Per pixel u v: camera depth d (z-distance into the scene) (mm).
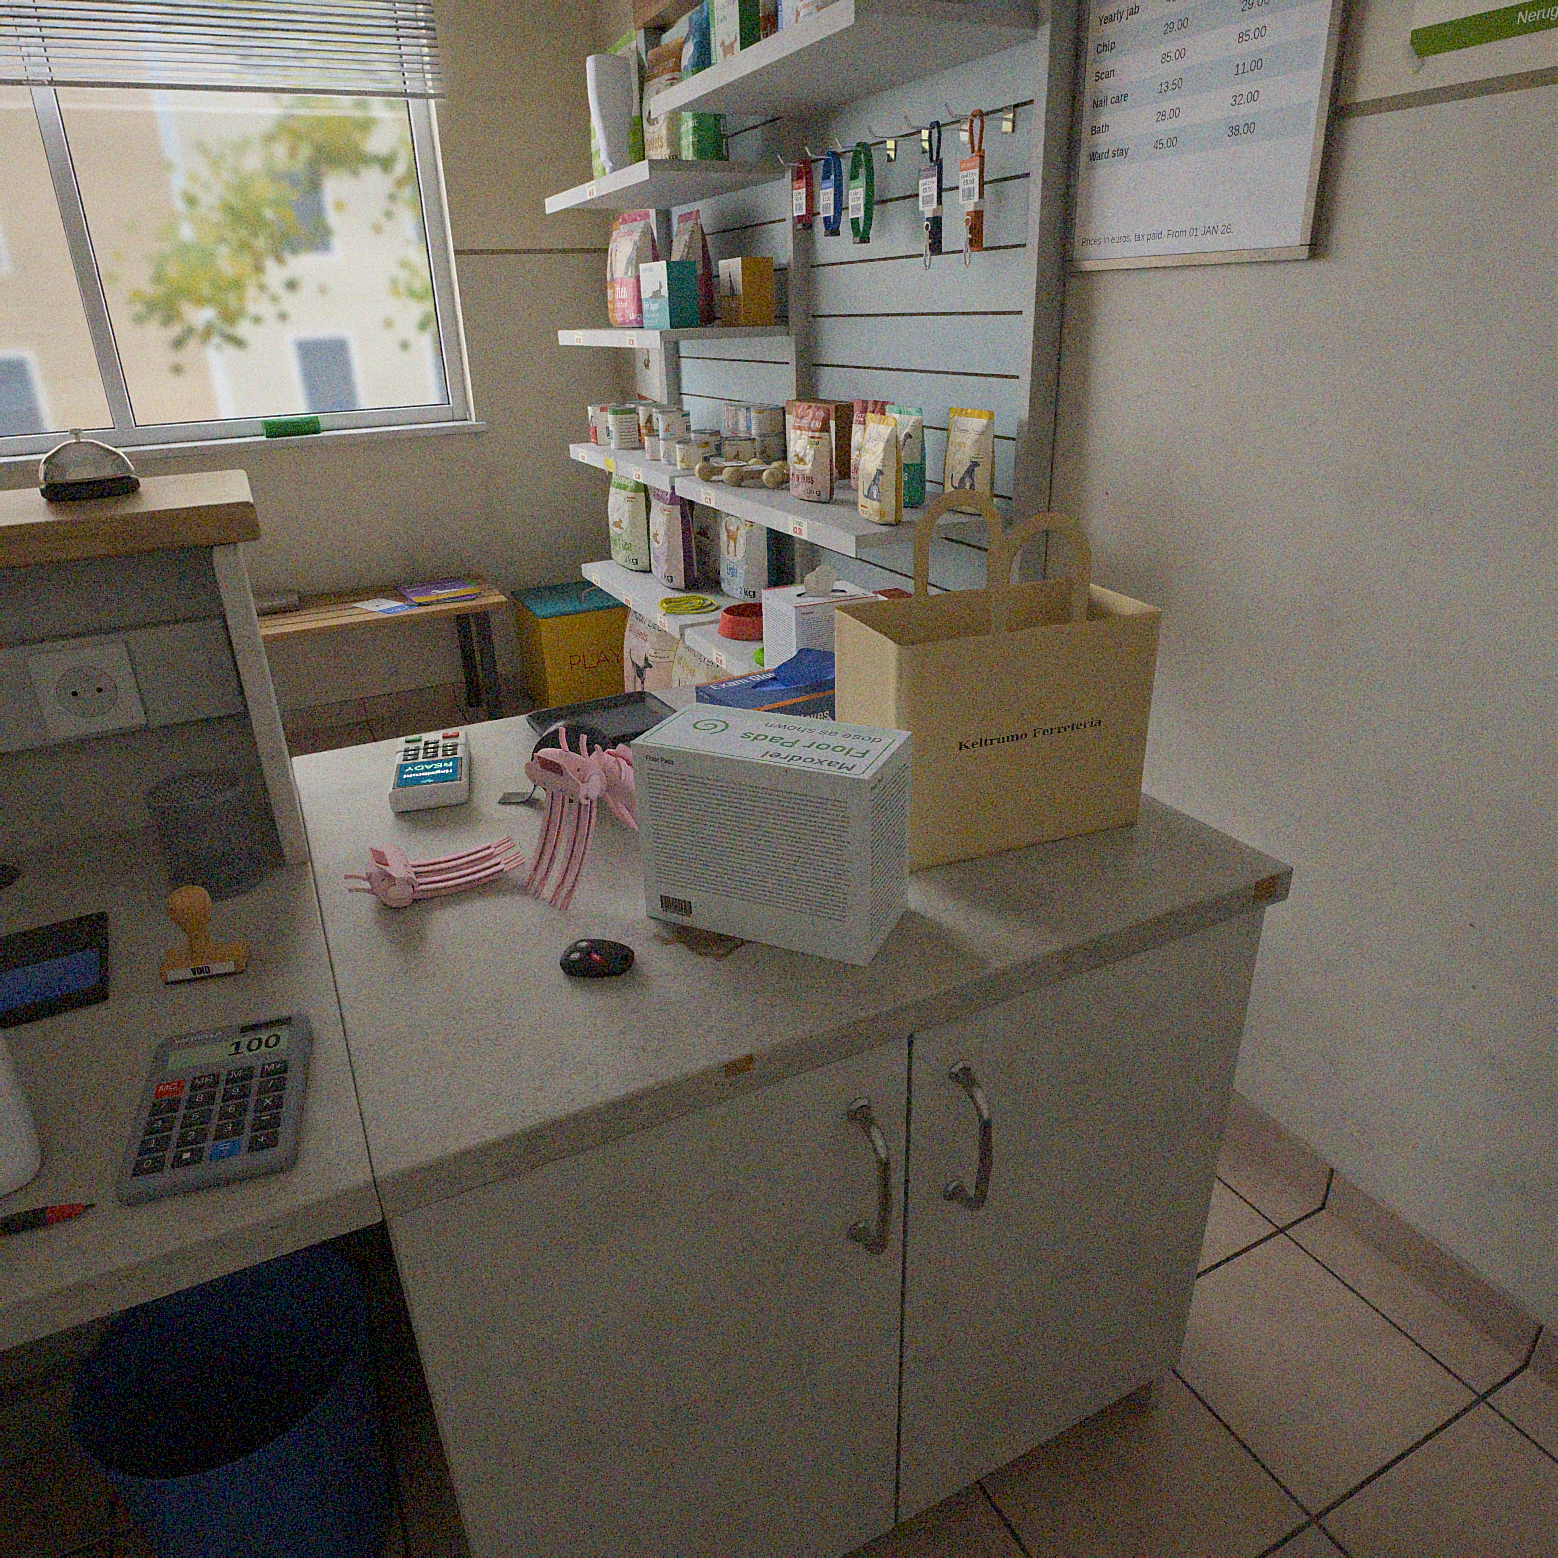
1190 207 1401
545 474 3566
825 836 792
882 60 1678
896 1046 812
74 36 2617
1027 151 1631
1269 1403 1273
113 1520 1180
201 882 972
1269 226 1303
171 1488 919
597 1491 839
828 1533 1011
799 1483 959
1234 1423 1251
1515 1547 1108
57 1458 1246
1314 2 1190
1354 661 1335
